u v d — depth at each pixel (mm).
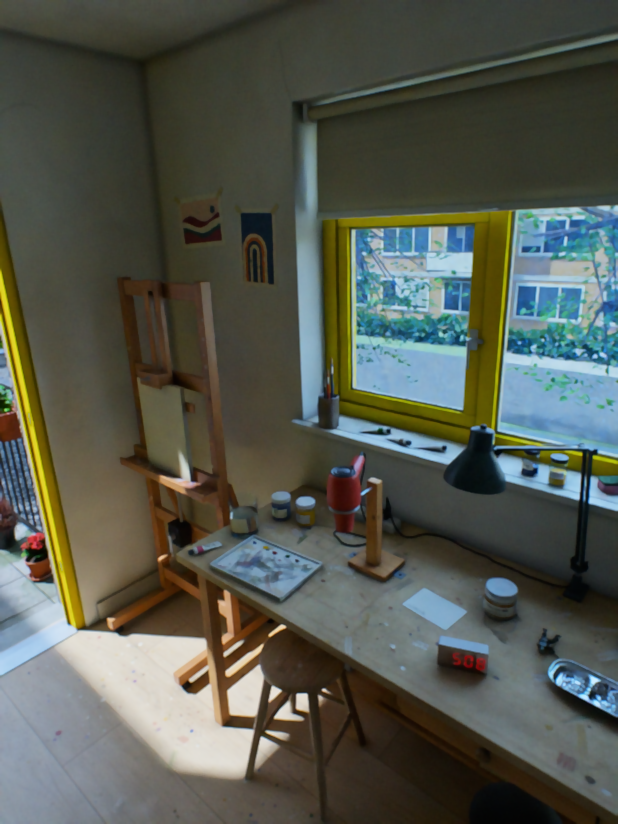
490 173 1542
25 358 2153
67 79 2061
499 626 1436
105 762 1914
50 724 2071
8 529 3176
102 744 1983
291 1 1719
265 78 1869
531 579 1622
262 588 1593
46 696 2198
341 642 1398
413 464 1888
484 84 1467
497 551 1757
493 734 1133
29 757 1942
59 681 2270
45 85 2007
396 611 1504
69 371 2280
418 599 1549
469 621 1458
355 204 1863
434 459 1780
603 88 1320
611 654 1332
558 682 1255
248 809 1744
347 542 1843
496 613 1455
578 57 1301
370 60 1601
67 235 2169
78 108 2111
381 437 1981
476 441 1234
